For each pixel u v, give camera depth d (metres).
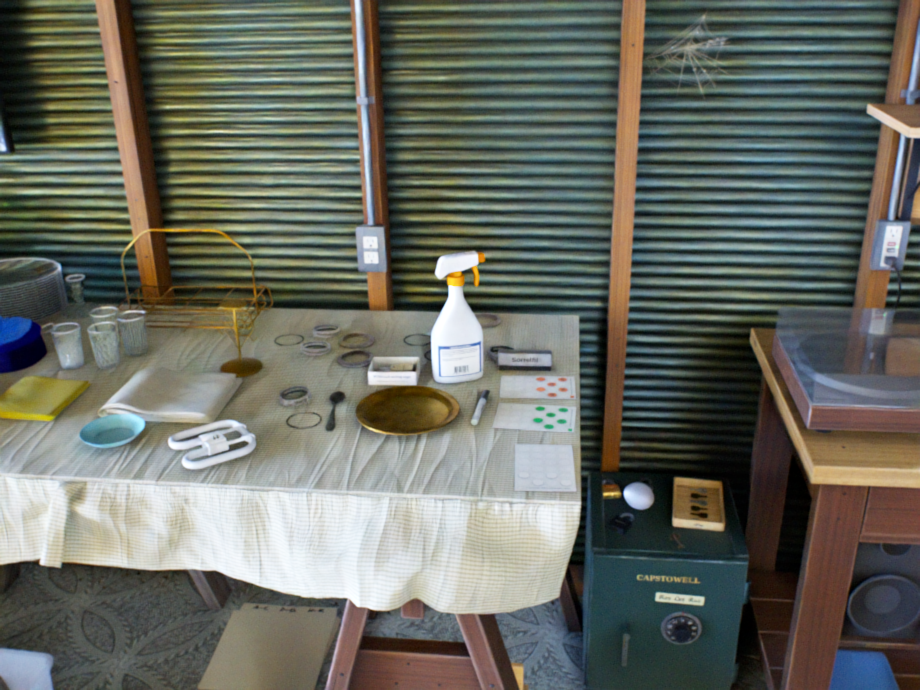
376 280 2.332
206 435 1.675
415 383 1.895
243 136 2.320
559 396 1.835
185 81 2.276
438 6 2.135
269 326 2.209
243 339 2.139
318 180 2.340
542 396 1.836
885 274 2.171
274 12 2.184
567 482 1.543
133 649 2.484
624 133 2.112
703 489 2.321
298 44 2.213
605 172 2.244
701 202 2.250
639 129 2.195
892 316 2.307
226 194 2.382
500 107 2.212
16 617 2.611
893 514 1.715
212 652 2.469
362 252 2.262
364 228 2.236
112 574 2.787
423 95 2.224
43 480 1.598
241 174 2.362
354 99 2.251
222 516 1.573
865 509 1.721
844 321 2.324
